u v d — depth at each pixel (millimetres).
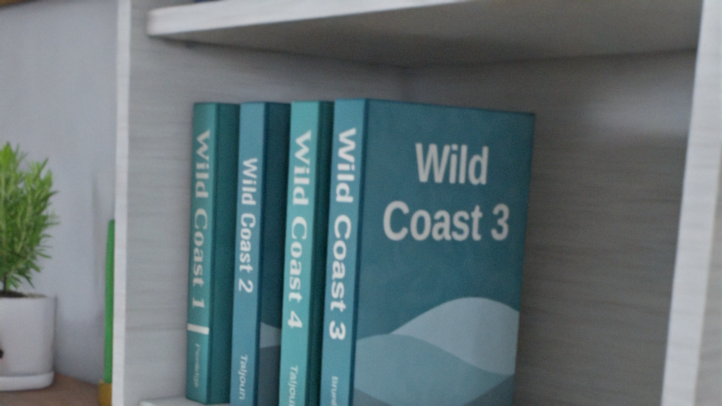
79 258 1720
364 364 870
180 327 1035
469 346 931
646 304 954
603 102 972
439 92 1109
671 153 927
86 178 1687
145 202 995
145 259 1004
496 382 956
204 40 985
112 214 1640
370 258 857
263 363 962
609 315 982
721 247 582
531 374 1049
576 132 994
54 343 1646
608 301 981
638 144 949
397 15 781
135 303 1005
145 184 992
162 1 975
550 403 1035
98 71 1640
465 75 1083
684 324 591
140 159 986
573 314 1010
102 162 1650
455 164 891
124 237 992
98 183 1663
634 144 952
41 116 1774
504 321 950
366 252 854
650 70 936
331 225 868
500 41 901
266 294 953
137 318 1008
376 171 847
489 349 945
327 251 908
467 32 855
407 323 888
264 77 1045
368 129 836
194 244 1004
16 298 1598
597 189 982
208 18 902
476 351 937
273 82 1051
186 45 993
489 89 1063
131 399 1018
